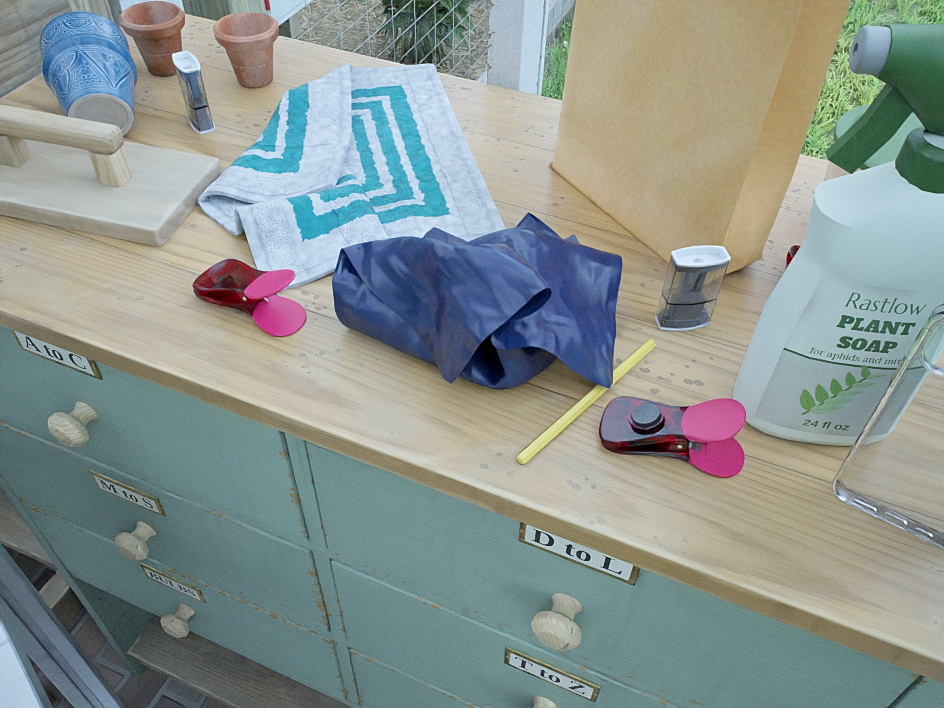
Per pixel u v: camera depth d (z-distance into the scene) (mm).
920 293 444
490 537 588
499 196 731
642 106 624
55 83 757
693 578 486
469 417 555
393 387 573
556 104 842
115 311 622
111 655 1394
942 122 387
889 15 3145
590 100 676
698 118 582
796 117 571
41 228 690
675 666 604
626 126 648
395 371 583
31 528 1040
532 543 565
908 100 385
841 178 443
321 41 2955
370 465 589
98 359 611
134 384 655
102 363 612
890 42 370
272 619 900
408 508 608
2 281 644
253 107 830
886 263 433
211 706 1337
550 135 801
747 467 530
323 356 593
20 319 618
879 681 511
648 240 678
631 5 597
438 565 651
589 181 717
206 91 851
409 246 557
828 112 2651
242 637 989
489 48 859
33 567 1505
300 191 710
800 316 475
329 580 767
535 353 557
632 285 650
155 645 1314
